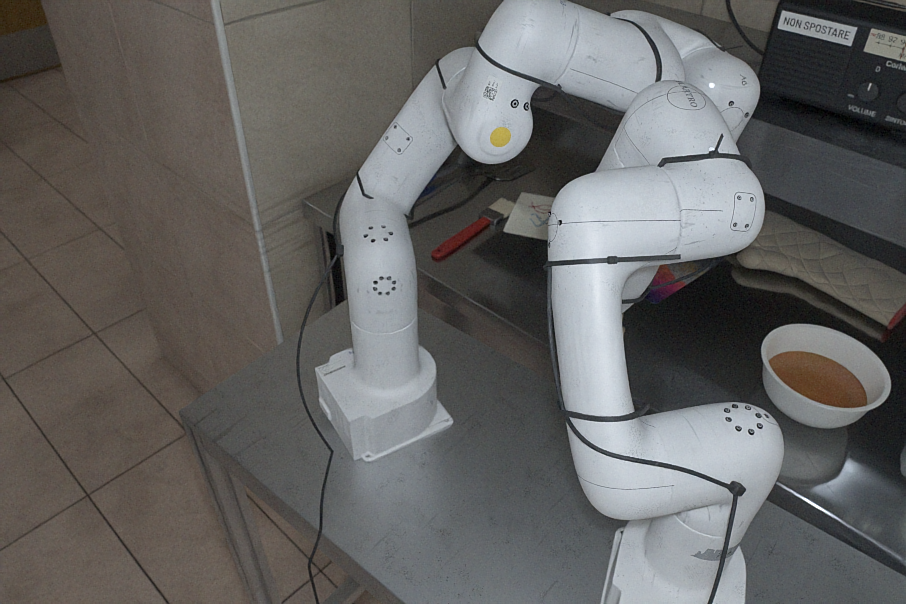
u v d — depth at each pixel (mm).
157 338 2182
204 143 1255
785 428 877
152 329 2348
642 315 1050
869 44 866
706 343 1002
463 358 992
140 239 1815
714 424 531
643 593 639
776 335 910
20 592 1602
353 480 824
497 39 602
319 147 1289
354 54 1250
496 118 632
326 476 823
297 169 1274
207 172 1306
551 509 797
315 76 1208
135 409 2064
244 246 1345
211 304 1648
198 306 1727
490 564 742
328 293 1452
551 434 884
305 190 1312
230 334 1652
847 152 864
